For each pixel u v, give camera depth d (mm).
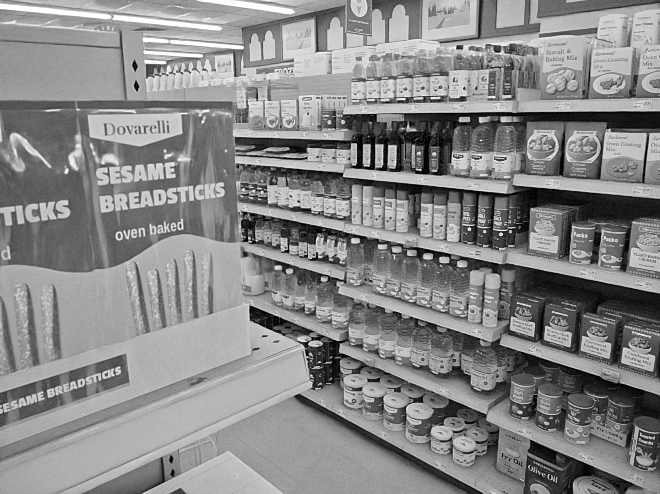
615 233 1892
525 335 2215
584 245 1982
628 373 1913
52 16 10151
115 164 392
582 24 5860
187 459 2744
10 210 348
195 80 4763
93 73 658
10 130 341
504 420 2250
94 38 650
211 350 474
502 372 2384
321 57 3637
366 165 2659
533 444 2266
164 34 12727
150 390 438
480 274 2260
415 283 2536
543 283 2391
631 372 1919
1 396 358
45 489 363
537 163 2063
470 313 2312
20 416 369
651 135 1760
